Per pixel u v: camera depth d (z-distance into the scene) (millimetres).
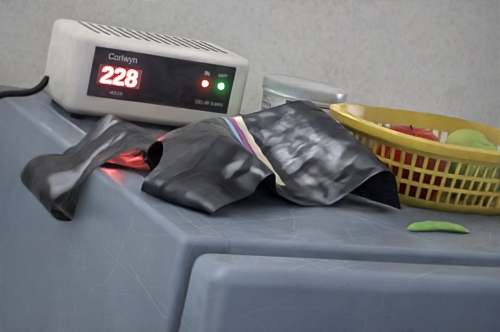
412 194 1180
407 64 1711
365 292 897
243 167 999
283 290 858
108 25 1471
